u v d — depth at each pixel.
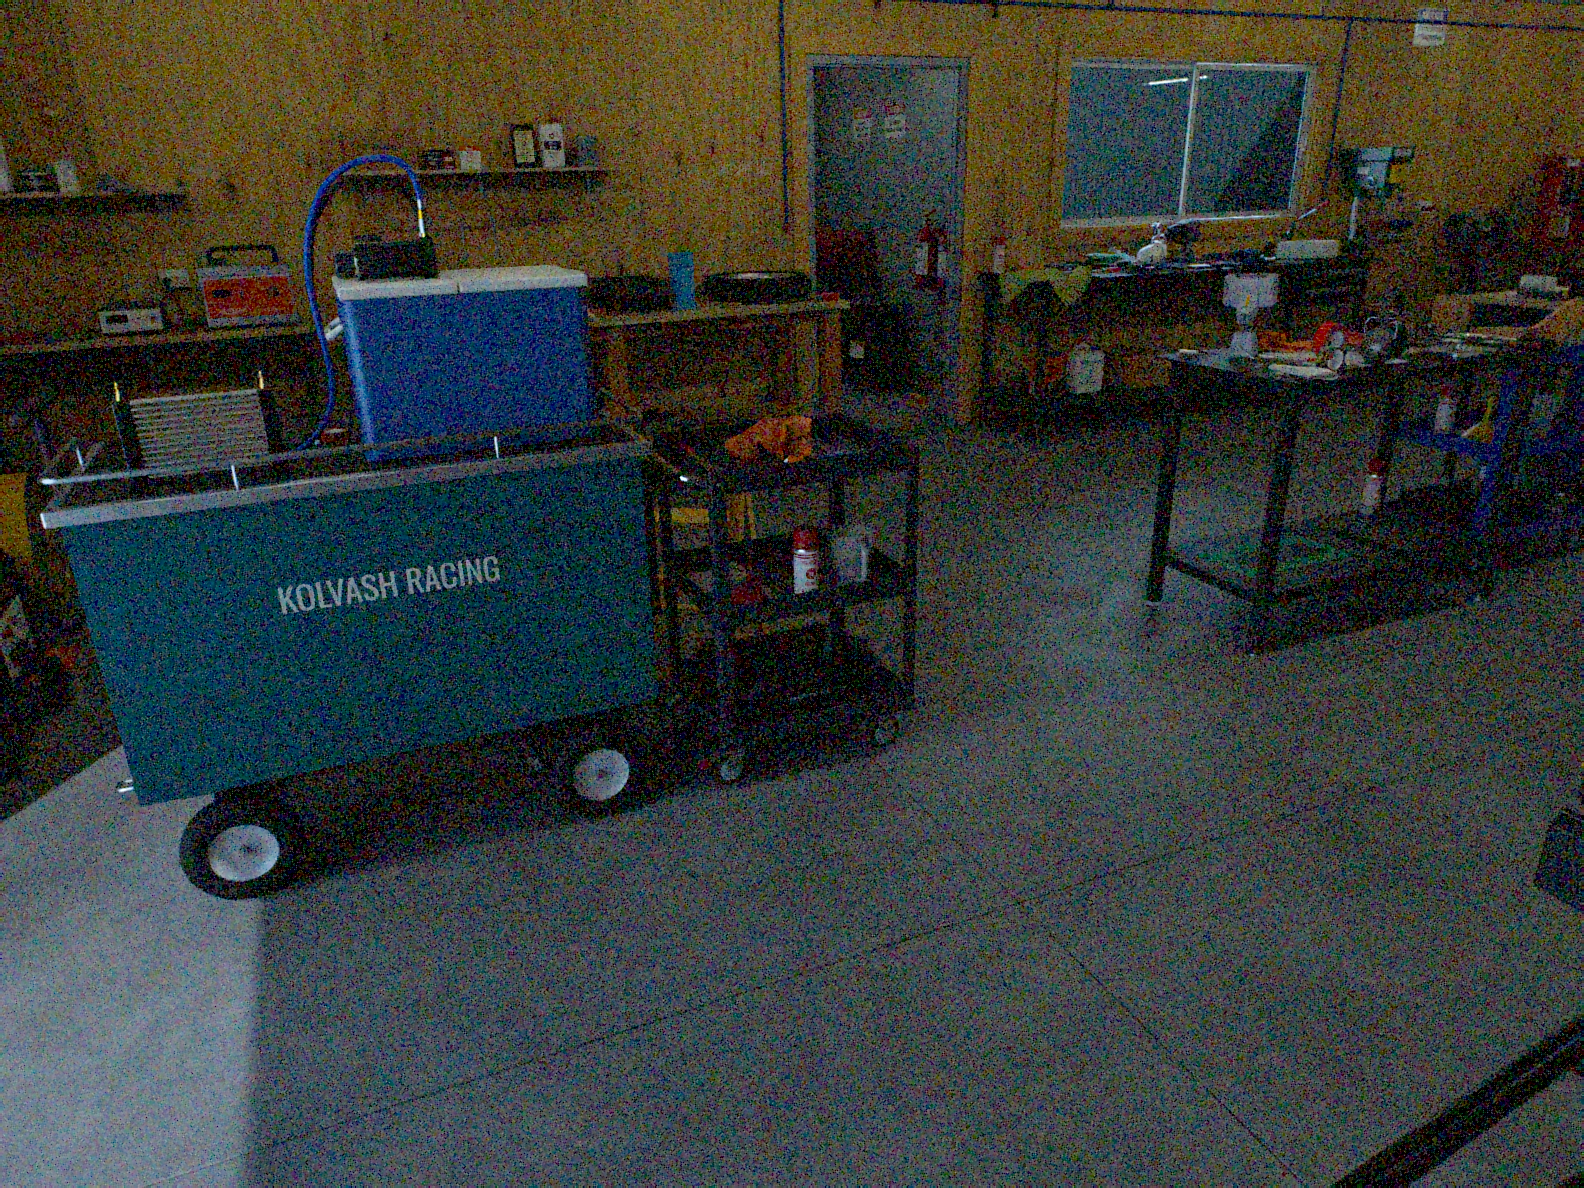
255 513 2.125
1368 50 7.102
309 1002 2.102
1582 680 3.277
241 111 4.721
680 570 2.842
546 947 2.238
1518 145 7.947
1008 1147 1.756
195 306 4.892
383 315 2.156
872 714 2.883
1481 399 7.136
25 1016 2.083
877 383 7.756
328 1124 1.828
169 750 2.207
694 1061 1.941
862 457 2.610
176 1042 2.011
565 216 5.410
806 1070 1.916
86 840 2.642
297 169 4.877
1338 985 2.085
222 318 4.622
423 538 2.274
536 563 2.393
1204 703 3.190
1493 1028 1.974
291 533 2.164
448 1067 1.940
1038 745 2.978
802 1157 1.746
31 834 2.672
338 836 2.635
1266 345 3.586
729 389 6.069
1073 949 2.197
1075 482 5.462
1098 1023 2.006
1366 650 3.511
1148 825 2.605
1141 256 6.310
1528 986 2.072
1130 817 2.639
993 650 3.573
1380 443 4.134
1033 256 6.585
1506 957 2.148
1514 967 2.121
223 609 2.160
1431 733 2.994
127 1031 2.040
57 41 4.392
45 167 4.510
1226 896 2.346
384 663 2.328
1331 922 2.258
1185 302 7.175
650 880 2.443
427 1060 1.956
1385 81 7.245
